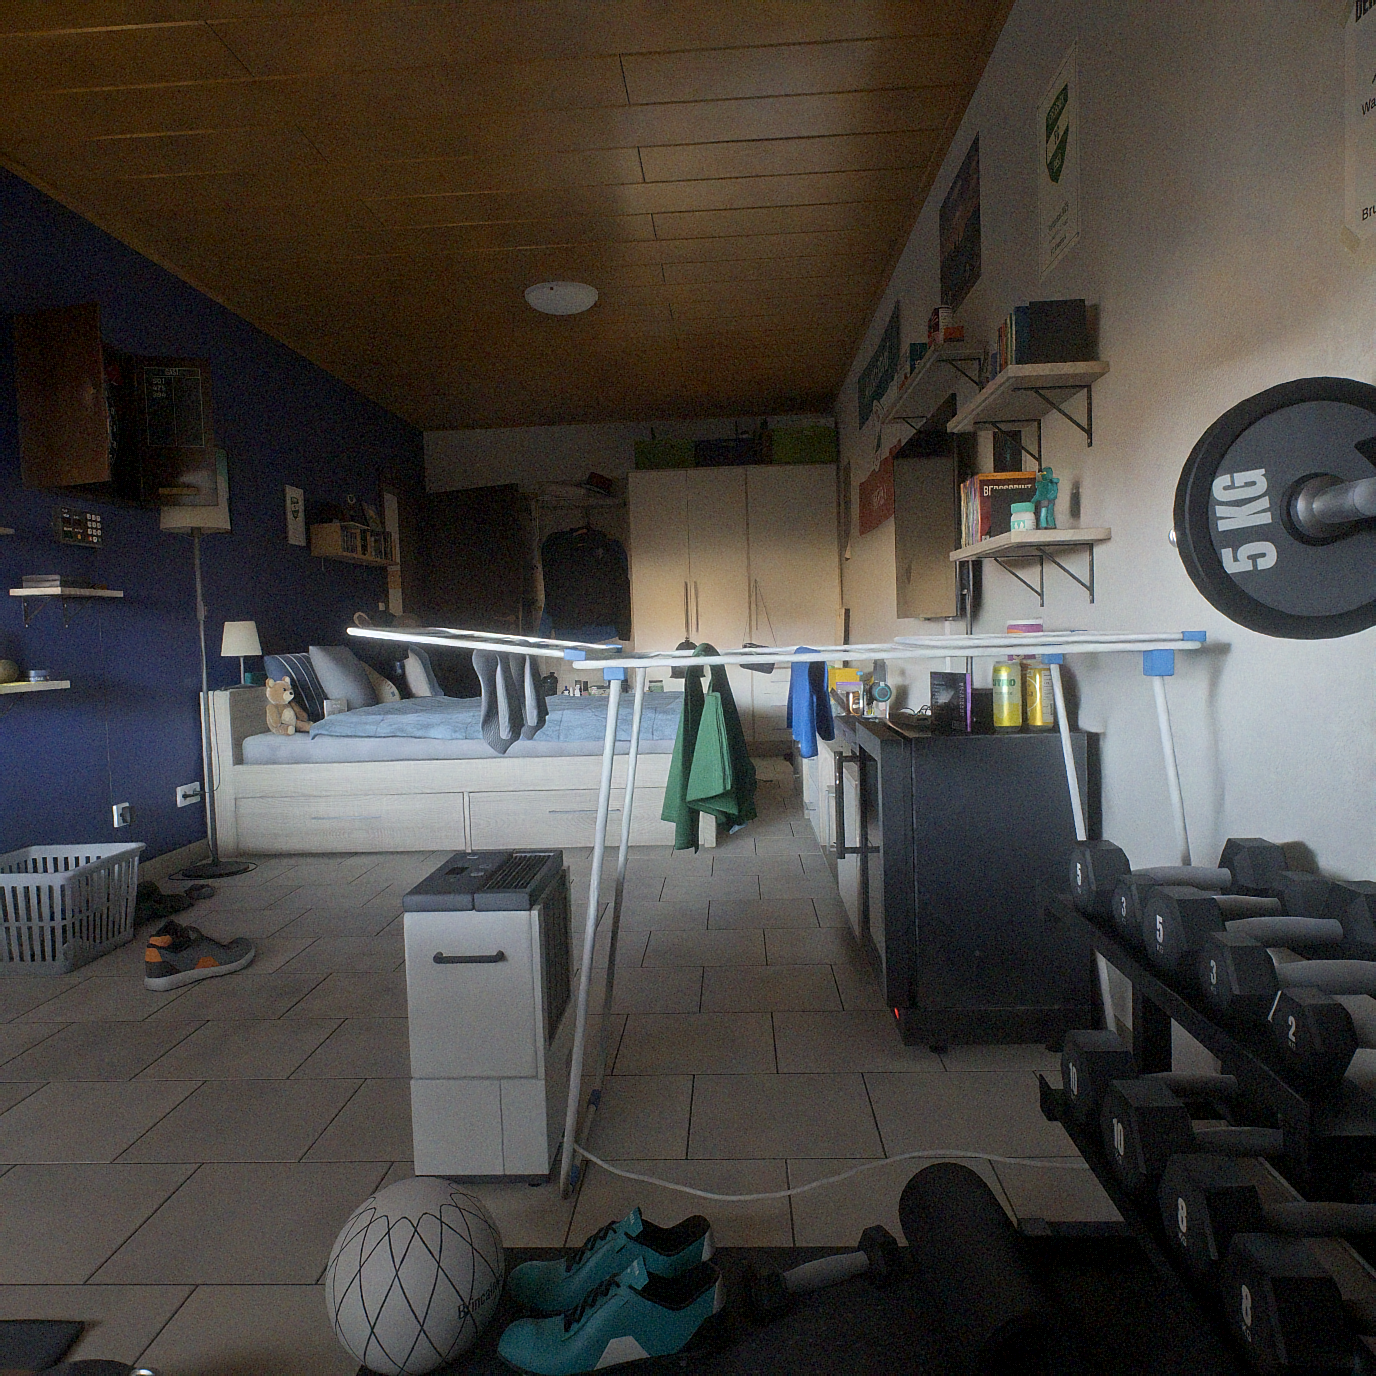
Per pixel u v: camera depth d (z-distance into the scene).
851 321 5.478
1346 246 1.273
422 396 6.840
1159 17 1.791
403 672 6.173
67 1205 1.723
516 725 1.686
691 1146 1.848
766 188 3.780
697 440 7.790
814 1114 1.953
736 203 3.904
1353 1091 0.840
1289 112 1.393
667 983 2.706
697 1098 2.037
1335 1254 1.353
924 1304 1.390
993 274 2.944
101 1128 1.996
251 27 2.685
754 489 7.249
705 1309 1.282
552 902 1.851
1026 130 2.585
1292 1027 0.876
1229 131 1.558
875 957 2.347
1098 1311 1.364
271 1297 1.462
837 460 7.327
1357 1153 0.770
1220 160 1.589
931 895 2.158
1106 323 2.085
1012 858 2.145
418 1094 1.714
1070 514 2.342
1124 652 2.044
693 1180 1.734
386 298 4.853
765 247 4.367
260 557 5.103
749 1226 1.595
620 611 7.661
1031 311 2.096
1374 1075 1.271
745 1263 1.493
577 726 4.353
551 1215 1.644
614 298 4.966
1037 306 2.095
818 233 4.231
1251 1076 0.857
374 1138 1.919
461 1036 1.705
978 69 2.968
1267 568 0.861
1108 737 2.147
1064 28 2.280
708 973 2.773
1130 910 1.215
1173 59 1.741
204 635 4.175
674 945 3.030
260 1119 2.011
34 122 3.129
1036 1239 1.453
